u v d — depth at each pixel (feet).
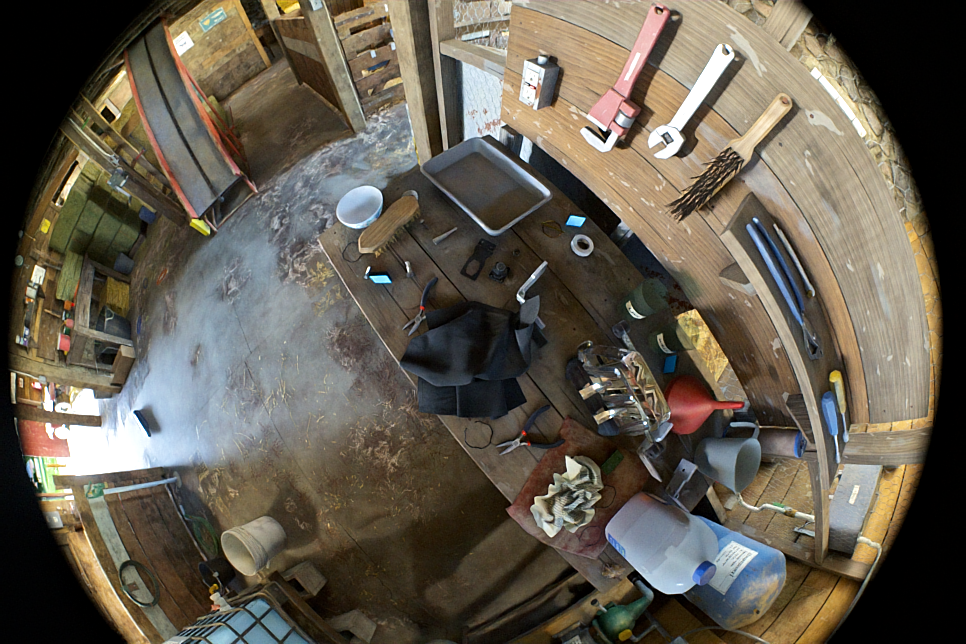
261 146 6.115
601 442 1.717
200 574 2.808
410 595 3.757
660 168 1.283
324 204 5.423
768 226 0.788
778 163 0.591
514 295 1.933
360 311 4.901
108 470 3.442
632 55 0.754
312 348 4.752
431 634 3.505
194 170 3.934
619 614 2.330
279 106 6.676
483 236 2.030
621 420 1.559
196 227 4.522
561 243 2.025
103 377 3.471
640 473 1.662
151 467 3.891
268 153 5.995
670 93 0.848
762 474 3.087
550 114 1.657
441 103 2.679
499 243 2.018
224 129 5.359
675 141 0.969
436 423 4.507
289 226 5.326
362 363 4.705
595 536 1.568
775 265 0.696
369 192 1.967
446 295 1.930
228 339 4.772
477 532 4.100
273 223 5.372
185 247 5.366
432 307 1.912
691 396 1.571
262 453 4.294
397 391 4.612
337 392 4.592
